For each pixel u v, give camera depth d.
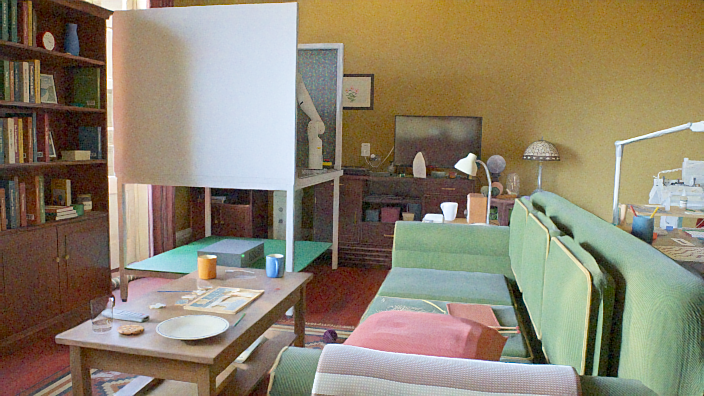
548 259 1.437
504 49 4.483
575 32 4.351
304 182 3.186
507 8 4.443
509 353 1.625
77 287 2.985
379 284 4.012
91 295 3.114
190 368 1.593
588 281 1.044
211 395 1.582
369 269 4.481
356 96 4.773
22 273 2.584
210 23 3.075
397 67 4.685
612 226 1.415
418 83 4.662
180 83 3.150
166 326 1.721
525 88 4.482
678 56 4.205
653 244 1.873
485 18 4.488
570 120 4.433
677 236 2.059
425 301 2.095
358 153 4.837
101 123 3.174
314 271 4.366
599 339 1.029
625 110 4.334
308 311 3.333
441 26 4.570
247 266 3.499
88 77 3.119
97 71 3.104
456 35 4.552
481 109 4.575
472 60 4.547
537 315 1.625
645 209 2.777
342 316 3.253
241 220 4.679
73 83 3.186
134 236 4.451
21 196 2.599
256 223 4.774
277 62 3.022
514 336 1.739
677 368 0.860
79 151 3.042
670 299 0.872
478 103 4.575
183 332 1.704
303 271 4.357
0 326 2.464
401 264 2.768
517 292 2.657
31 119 2.633
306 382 0.973
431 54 4.613
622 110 4.339
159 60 3.160
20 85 2.580
